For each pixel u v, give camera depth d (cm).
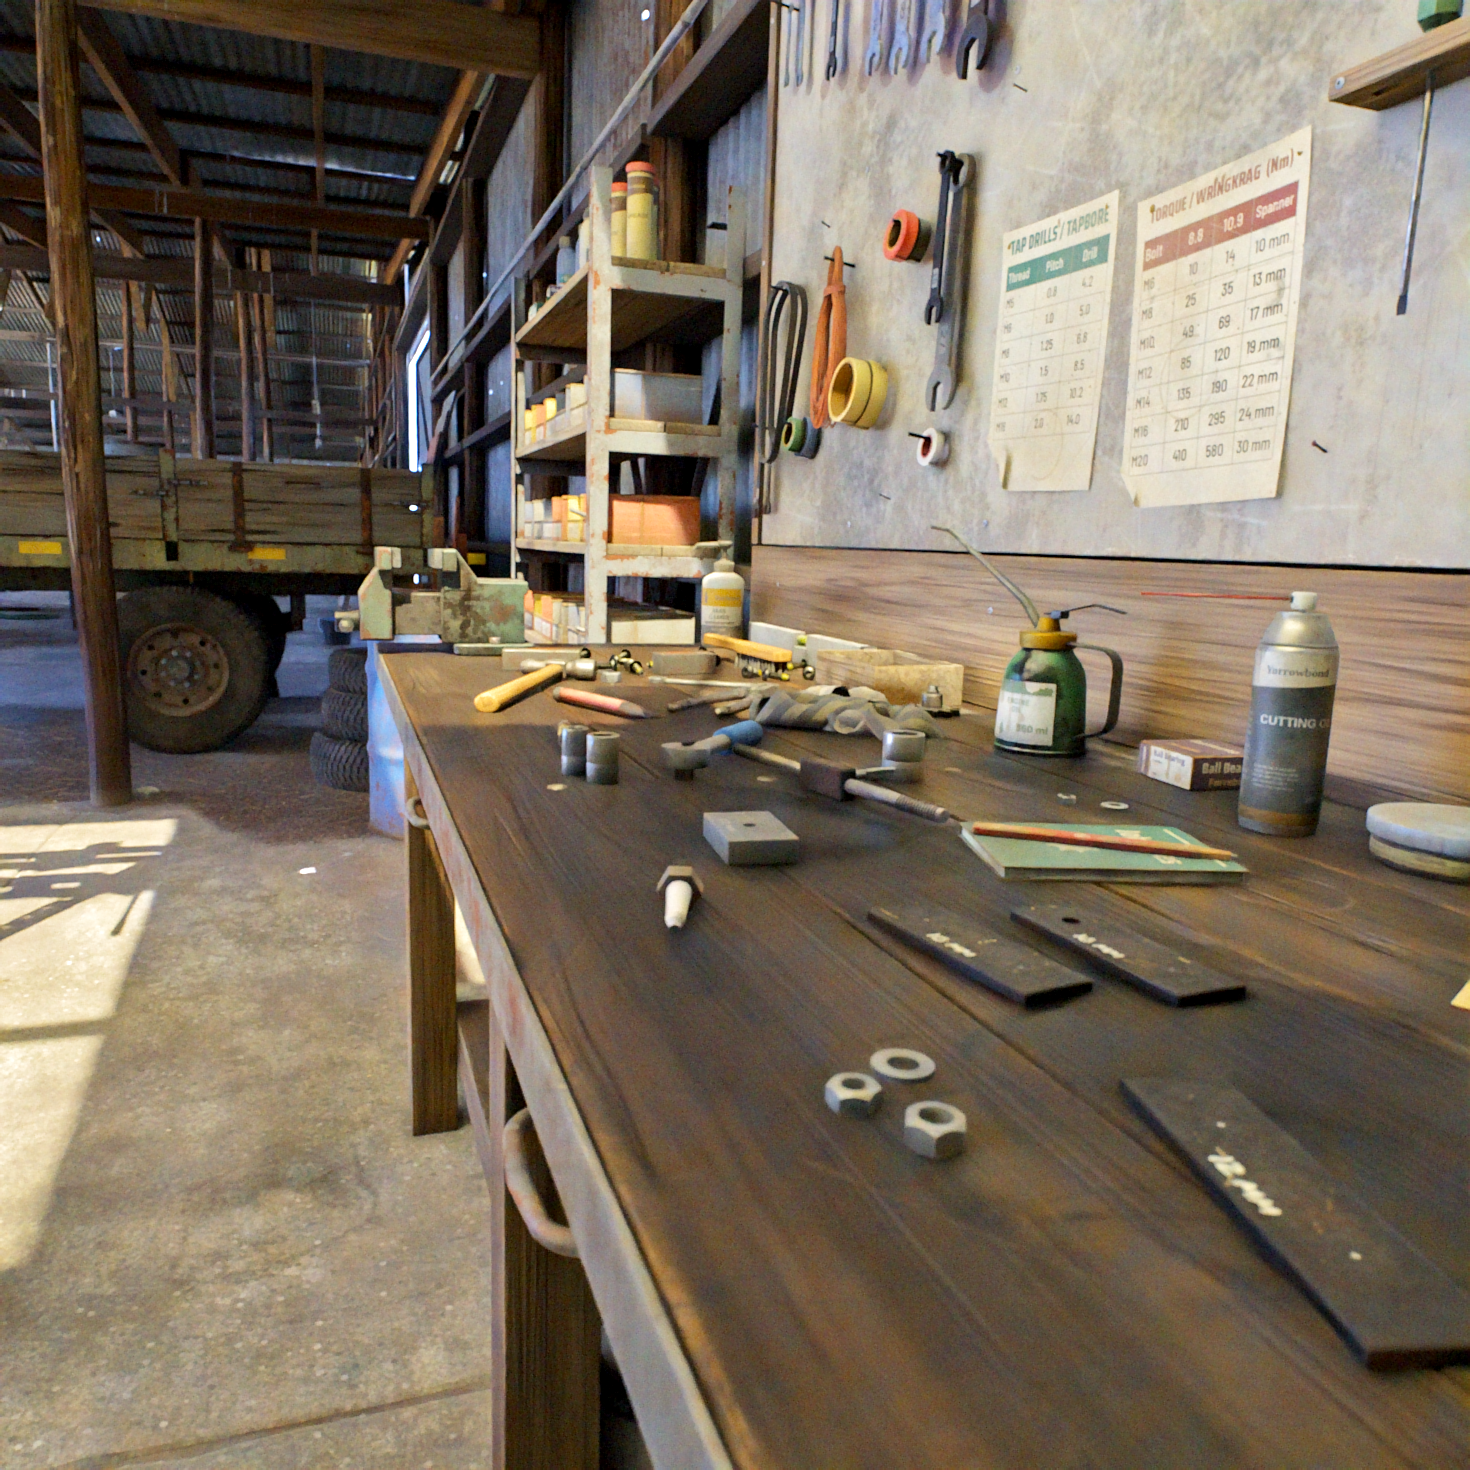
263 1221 176.1
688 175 287.3
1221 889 66.3
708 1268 30.2
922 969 52.2
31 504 478.6
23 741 546.5
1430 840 69.4
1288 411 94.9
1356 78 81.9
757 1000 48.0
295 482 506.9
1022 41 129.0
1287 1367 27.2
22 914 308.8
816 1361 26.9
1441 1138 38.4
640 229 232.6
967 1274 30.3
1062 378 123.5
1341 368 89.8
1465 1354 27.4
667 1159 35.4
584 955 52.5
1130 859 68.7
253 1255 167.8
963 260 142.1
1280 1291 30.0
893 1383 26.3
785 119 194.7
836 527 179.6
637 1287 29.6
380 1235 173.6
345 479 517.9
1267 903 63.9
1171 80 106.8
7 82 664.9
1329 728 78.9
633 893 61.9
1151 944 54.8
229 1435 134.9
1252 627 98.7
